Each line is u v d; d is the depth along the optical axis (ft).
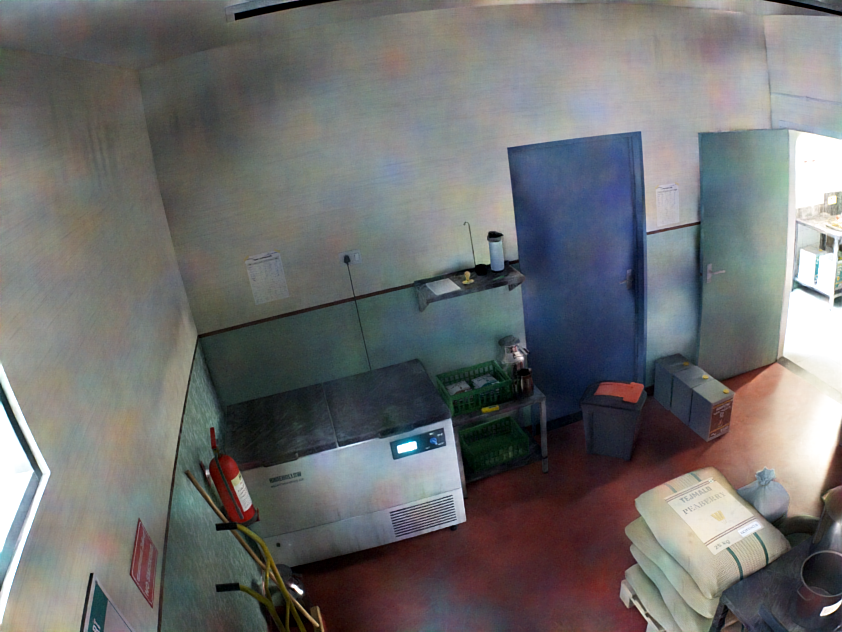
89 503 4.177
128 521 4.944
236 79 9.671
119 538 4.573
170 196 10.094
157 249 9.107
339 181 10.925
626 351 14.697
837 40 9.854
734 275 13.812
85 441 4.493
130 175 7.966
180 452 7.695
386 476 10.588
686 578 7.206
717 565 6.593
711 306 13.996
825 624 4.918
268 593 6.838
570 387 14.587
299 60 9.868
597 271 13.592
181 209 10.246
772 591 5.921
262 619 9.243
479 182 11.684
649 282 13.718
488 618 9.494
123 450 5.428
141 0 3.983
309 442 10.067
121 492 5.012
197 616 5.934
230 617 7.311
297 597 9.557
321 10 7.705
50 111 4.760
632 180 12.925
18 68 3.903
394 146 10.964
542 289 13.353
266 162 10.406
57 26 3.683
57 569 3.207
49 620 2.800
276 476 9.973
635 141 12.397
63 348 4.485
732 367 14.952
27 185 4.121
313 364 12.117
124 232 7.231
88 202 5.833
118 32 5.012
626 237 13.485
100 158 6.478
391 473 10.593
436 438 10.542
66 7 3.242
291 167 10.574
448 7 10.002
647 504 8.043
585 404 12.686
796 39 11.135
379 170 11.058
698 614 7.046
